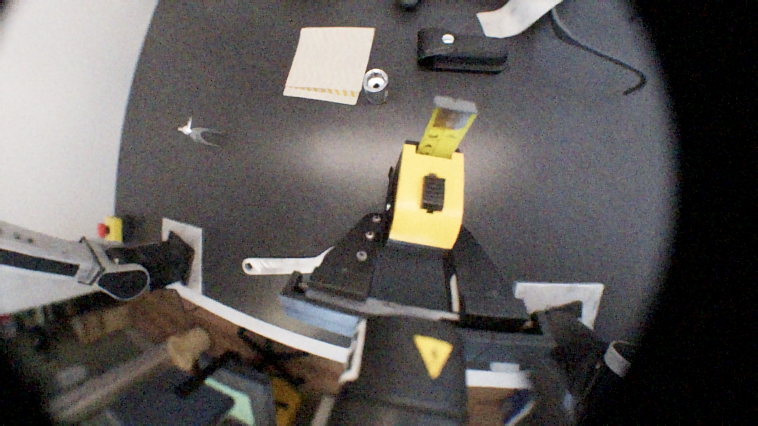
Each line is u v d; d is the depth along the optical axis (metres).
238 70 0.378
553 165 0.202
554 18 0.167
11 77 0.248
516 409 0.628
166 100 0.457
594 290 0.159
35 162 0.327
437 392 0.053
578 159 0.189
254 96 0.359
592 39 0.175
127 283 0.251
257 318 0.332
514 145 0.222
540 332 0.070
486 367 0.208
